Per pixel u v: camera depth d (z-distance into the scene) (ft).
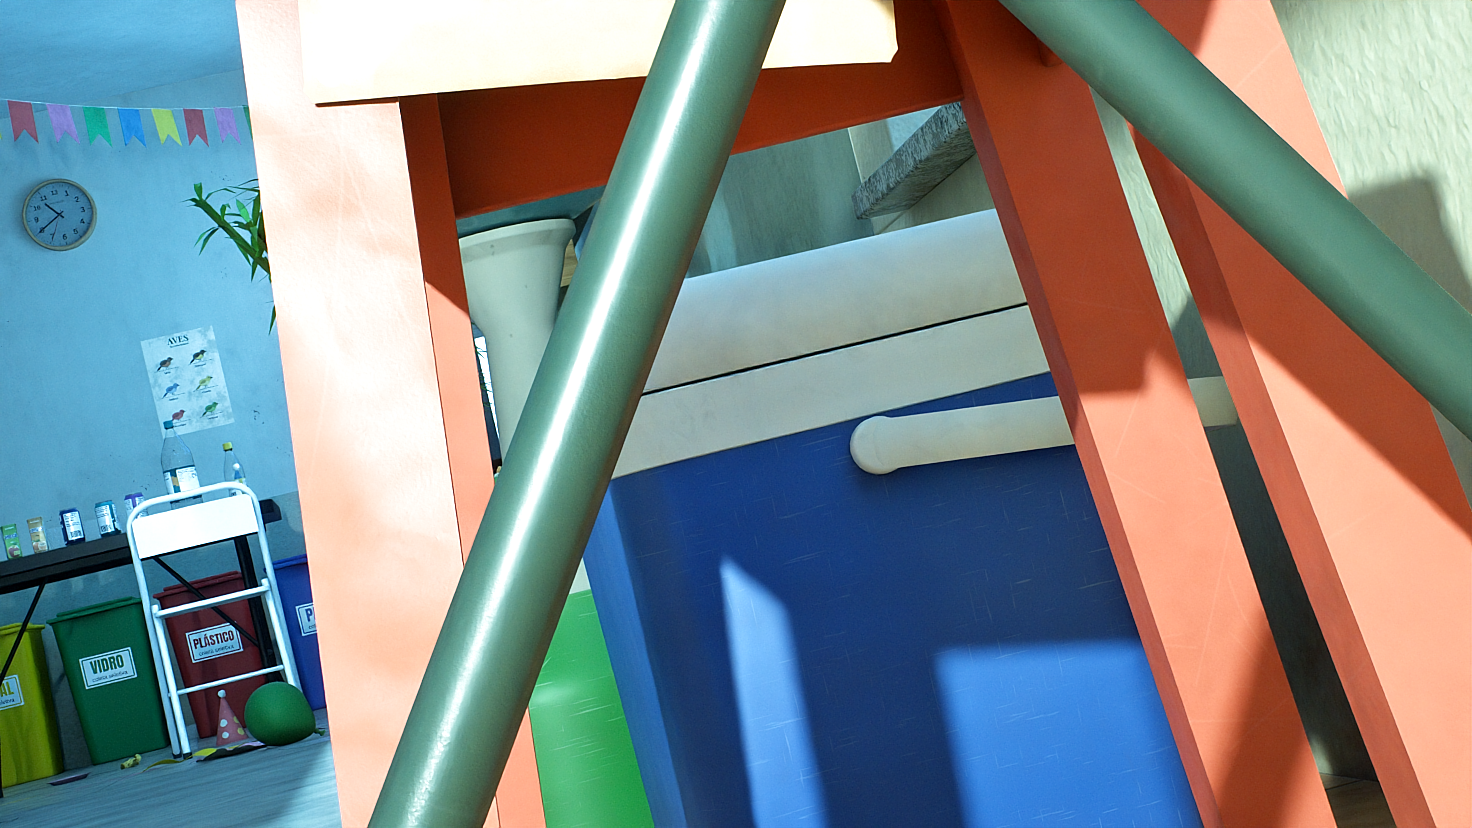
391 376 2.291
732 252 10.393
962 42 3.145
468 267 9.188
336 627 2.254
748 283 4.151
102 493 35.532
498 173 3.196
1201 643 3.179
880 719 4.117
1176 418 3.172
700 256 11.268
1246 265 2.331
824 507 4.130
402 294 2.303
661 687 4.223
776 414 4.126
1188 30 2.365
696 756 4.127
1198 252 2.385
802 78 3.224
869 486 4.142
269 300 36.084
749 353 4.132
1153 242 5.201
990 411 4.137
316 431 2.281
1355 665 2.336
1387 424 2.311
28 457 35.443
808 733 4.100
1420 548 2.294
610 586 4.687
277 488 35.859
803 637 4.110
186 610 26.288
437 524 2.271
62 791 25.248
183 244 35.995
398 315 2.300
